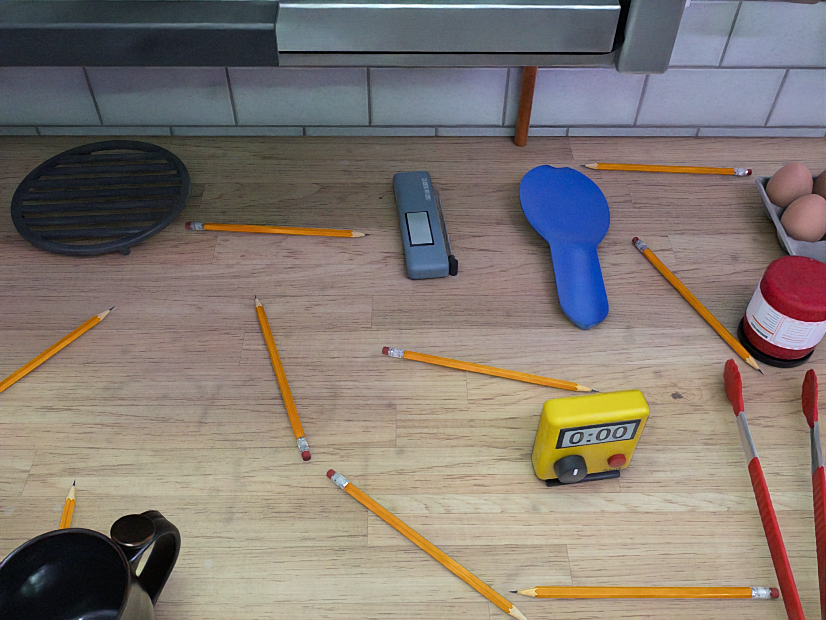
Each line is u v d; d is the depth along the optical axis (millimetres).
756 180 817
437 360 685
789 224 761
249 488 607
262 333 713
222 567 564
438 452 631
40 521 586
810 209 746
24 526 583
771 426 651
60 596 517
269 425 646
